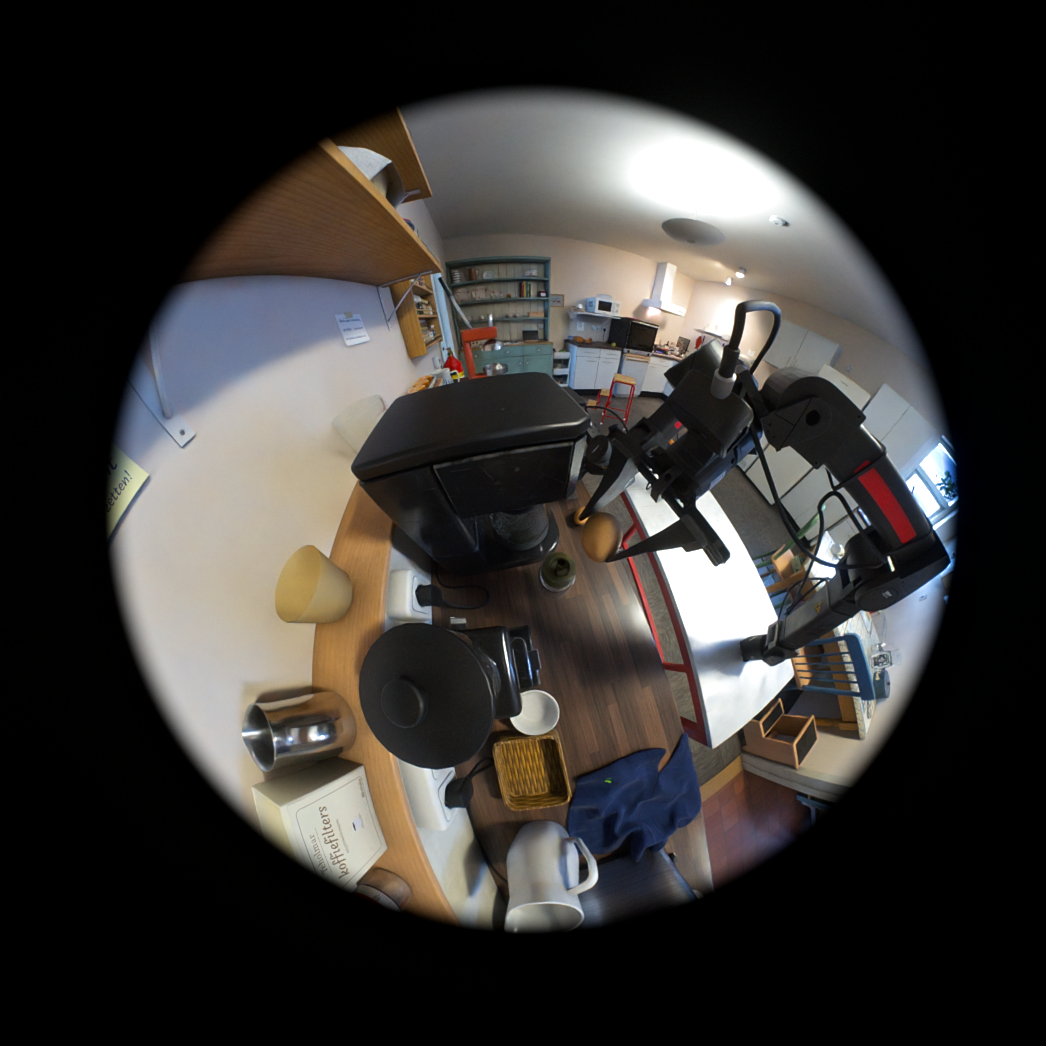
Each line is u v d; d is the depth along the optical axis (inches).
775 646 6.28
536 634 13.54
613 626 13.59
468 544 11.56
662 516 19.14
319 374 8.76
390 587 9.71
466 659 4.65
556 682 11.29
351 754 3.18
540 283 71.68
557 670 11.83
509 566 16.08
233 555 3.16
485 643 8.03
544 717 9.45
